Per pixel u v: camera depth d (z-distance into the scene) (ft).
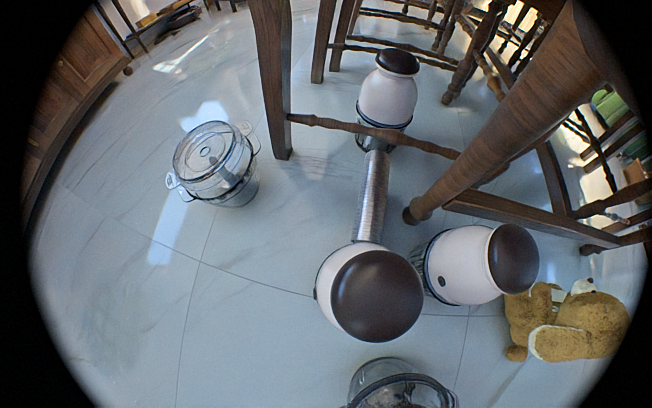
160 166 1.449
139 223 1.233
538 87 0.253
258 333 1.004
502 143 0.420
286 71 0.773
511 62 1.918
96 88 1.739
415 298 0.422
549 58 0.198
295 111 1.664
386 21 2.738
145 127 1.673
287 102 0.974
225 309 1.047
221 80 1.921
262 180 1.393
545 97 0.249
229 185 1.260
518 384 0.778
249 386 0.857
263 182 1.387
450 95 1.641
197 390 0.796
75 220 1.190
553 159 0.982
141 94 1.991
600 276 1.031
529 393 0.721
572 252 1.168
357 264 0.463
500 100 0.864
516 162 1.538
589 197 1.427
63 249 1.037
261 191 1.360
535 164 1.550
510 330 0.947
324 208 1.320
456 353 0.946
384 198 0.998
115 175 1.420
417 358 0.952
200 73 2.037
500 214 0.822
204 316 1.016
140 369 0.773
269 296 1.097
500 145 0.430
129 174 1.421
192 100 1.798
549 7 0.201
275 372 0.911
